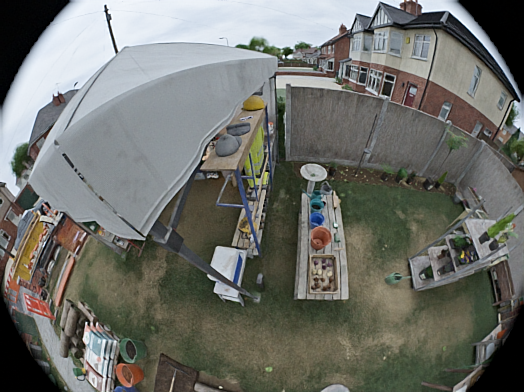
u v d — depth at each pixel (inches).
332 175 131.54
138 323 62.86
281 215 110.15
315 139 126.76
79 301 58.09
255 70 32.36
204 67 13.29
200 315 70.33
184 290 79.58
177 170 12.04
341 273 59.06
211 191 131.26
